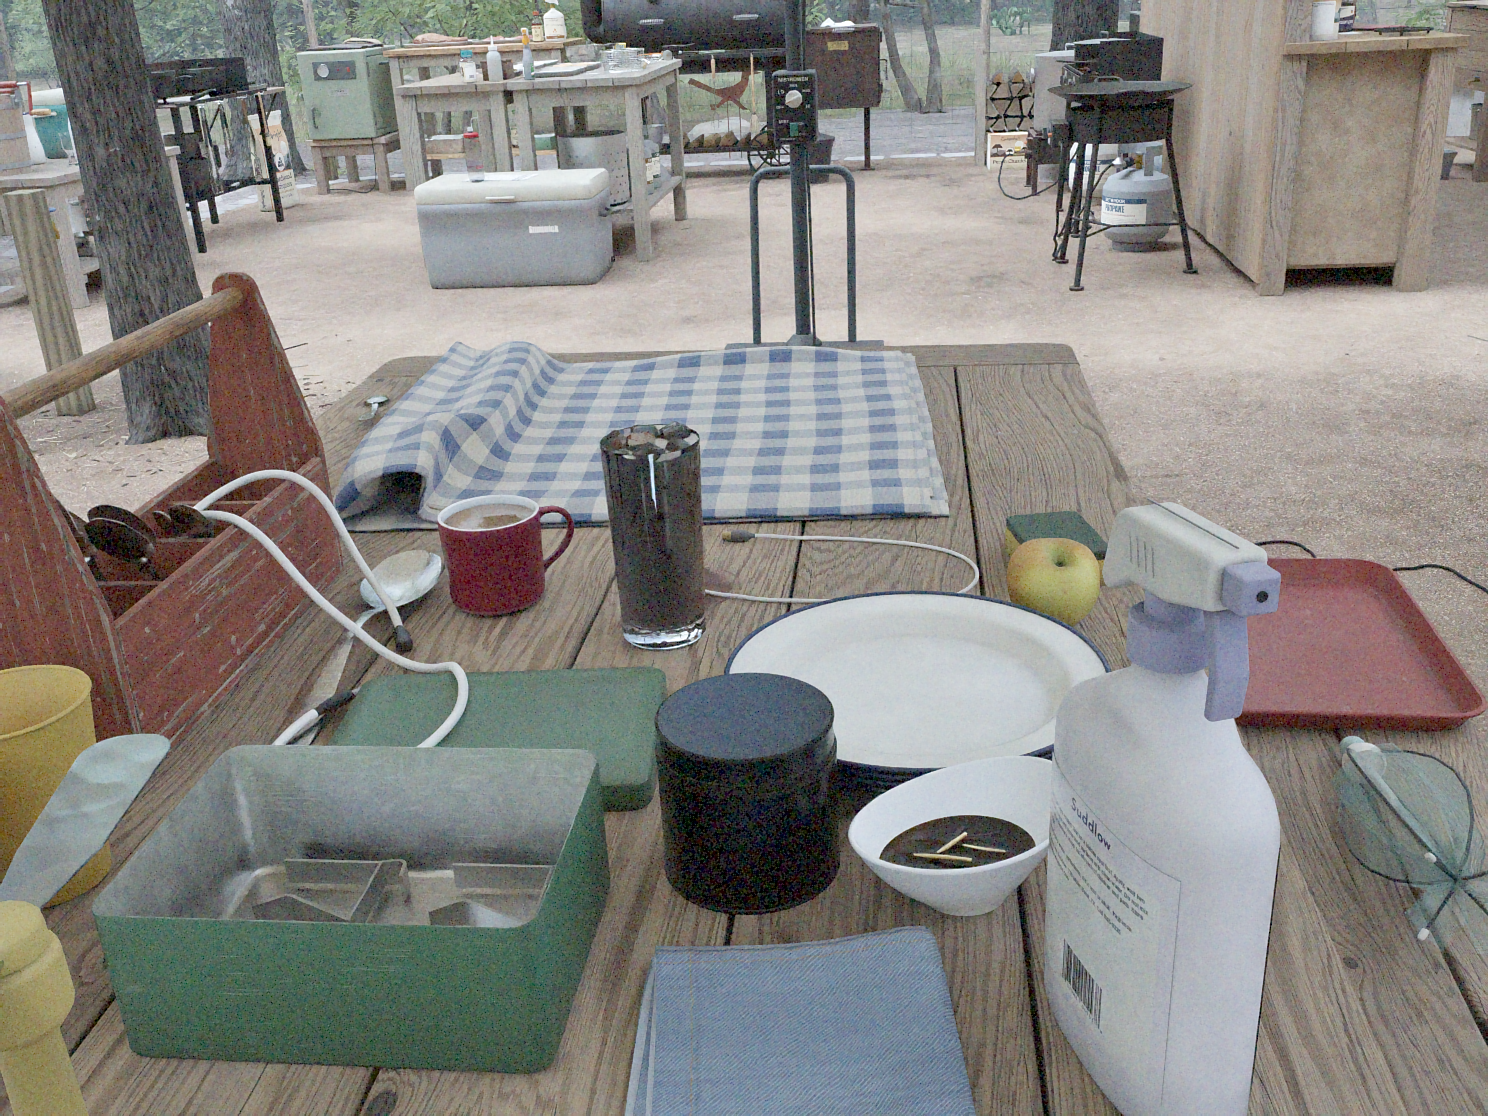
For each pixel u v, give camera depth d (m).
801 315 3.411
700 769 0.731
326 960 0.639
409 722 0.942
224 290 1.133
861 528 1.276
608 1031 0.680
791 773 0.732
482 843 0.794
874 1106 0.609
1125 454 3.695
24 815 0.765
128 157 4.012
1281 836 0.800
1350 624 1.694
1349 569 1.805
